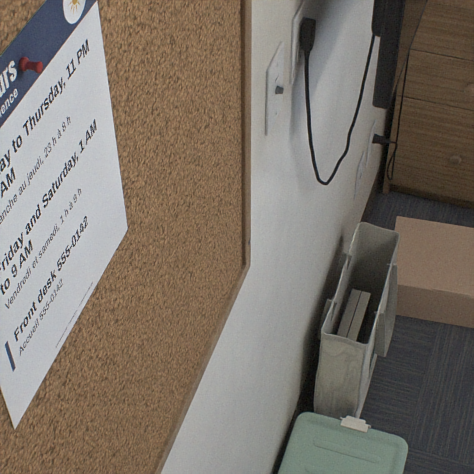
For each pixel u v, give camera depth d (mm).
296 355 2197
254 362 1704
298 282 1973
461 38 2531
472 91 2604
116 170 803
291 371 2180
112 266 851
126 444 1021
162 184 932
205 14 937
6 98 595
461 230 2755
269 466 2198
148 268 952
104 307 856
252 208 1396
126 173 830
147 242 930
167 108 894
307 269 2050
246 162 1217
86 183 748
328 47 1678
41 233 690
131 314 934
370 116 2477
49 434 800
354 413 2372
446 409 2513
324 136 1858
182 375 1182
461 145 2782
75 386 832
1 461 719
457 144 2784
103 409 920
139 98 818
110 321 880
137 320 957
